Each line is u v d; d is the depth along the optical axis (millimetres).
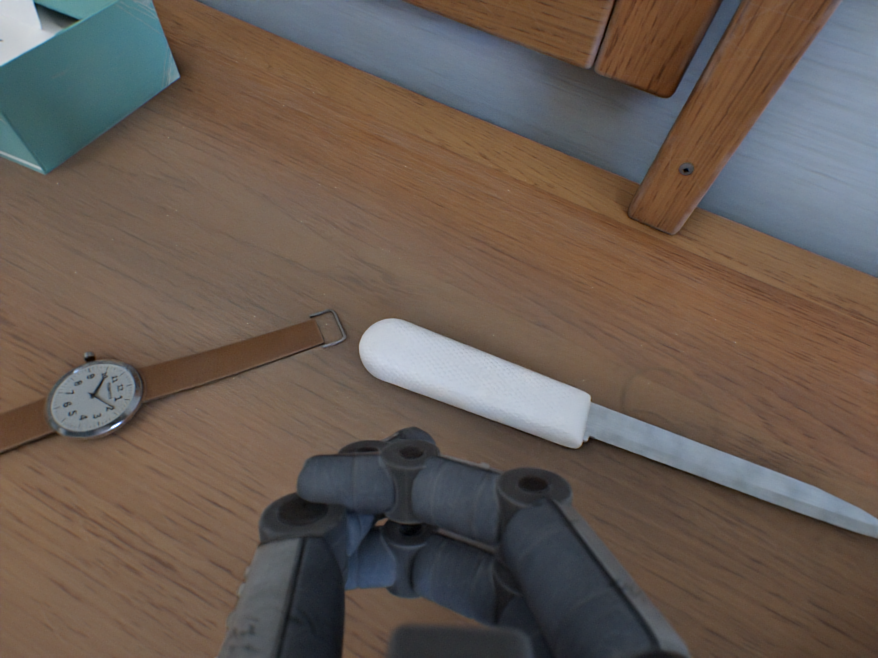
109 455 226
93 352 243
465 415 253
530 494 112
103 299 269
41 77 288
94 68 314
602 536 228
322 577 103
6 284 268
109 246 287
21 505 212
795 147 319
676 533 232
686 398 270
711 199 369
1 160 314
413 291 291
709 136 276
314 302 280
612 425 244
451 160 356
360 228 313
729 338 295
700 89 262
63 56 295
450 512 119
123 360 251
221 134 347
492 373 240
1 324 255
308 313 276
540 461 244
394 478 126
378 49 408
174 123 348
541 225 330
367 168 343
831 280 328
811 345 298
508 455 244
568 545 95
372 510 128
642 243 330
